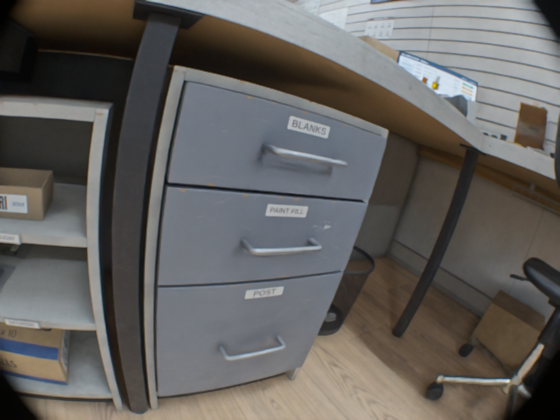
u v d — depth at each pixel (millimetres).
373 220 1613
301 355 635
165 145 340
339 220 518
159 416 476
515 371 542
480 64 1246
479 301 1218
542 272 519
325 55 365
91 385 414
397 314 1148
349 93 652
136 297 376
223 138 358
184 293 408
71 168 516
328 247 529
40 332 396
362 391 689
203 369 489
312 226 488
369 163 507
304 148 424
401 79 454
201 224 384
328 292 583
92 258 333
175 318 415
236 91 361
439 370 790
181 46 500
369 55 401
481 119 1290
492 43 1148
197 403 552
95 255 335
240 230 419
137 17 288
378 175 1498
